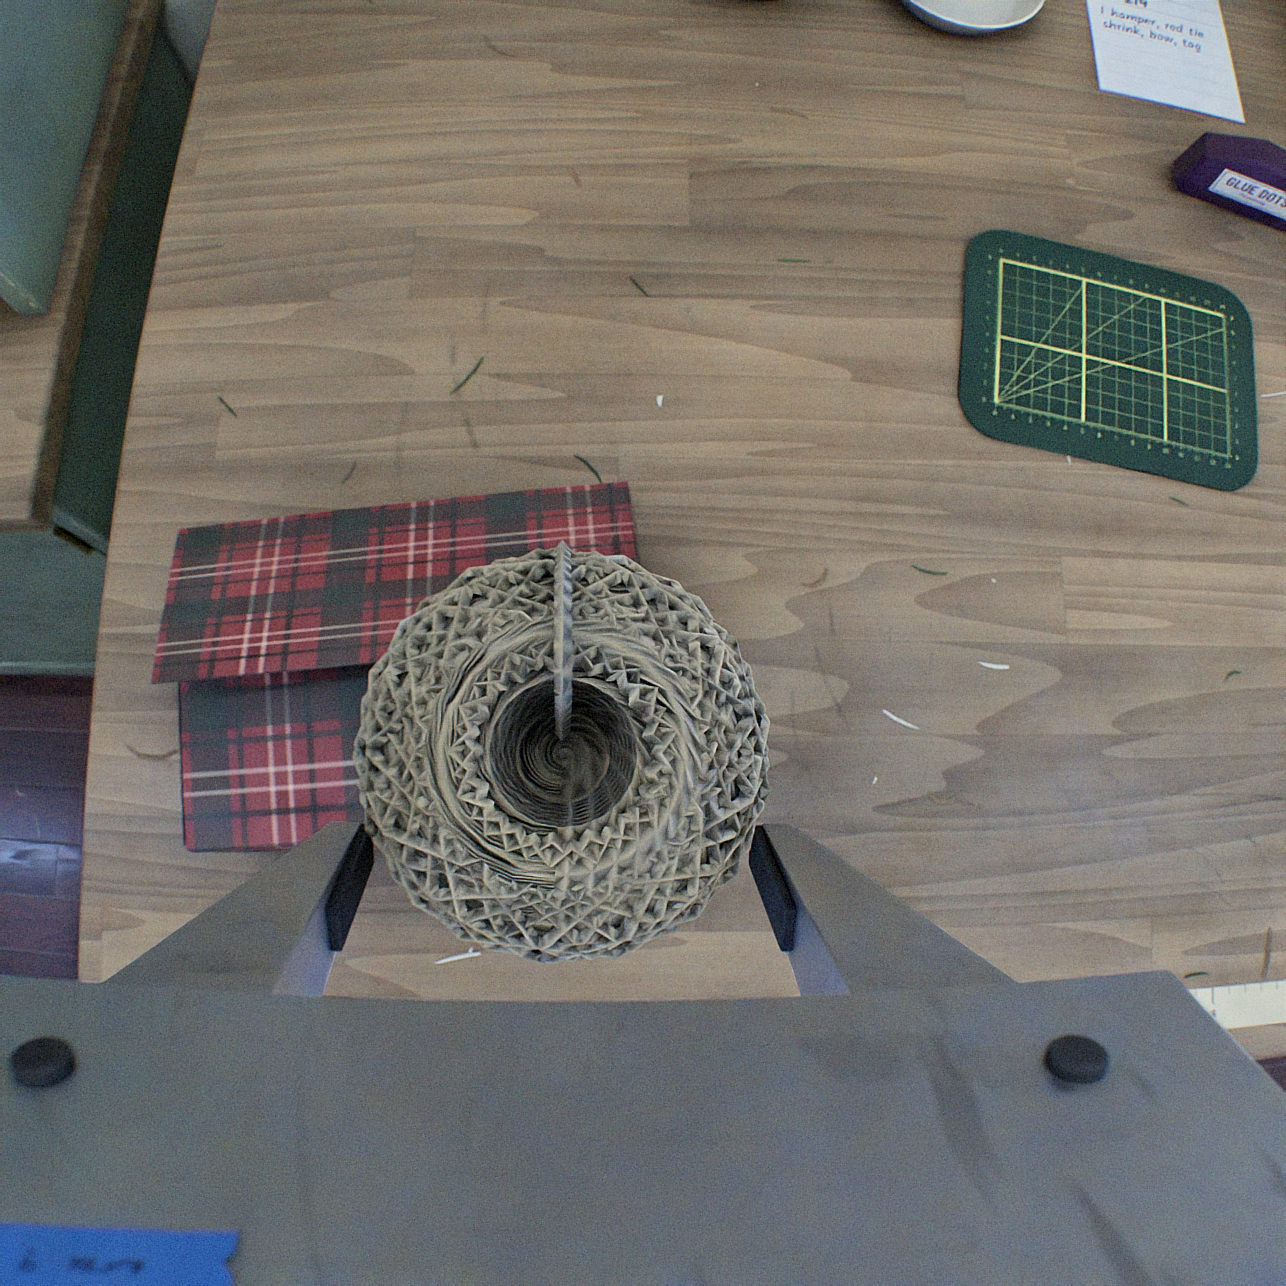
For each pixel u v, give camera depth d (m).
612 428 0.523
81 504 0.666
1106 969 0.474
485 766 0.159
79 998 0.095
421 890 0.170
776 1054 0.092
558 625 0.155
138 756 0.491
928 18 0.564
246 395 0.527
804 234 0.546
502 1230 0.070
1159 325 0.535
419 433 0.523
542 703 0.178
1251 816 0.487
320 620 0.407
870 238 0.546
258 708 0.426
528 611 0.163
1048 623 0.506
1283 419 0.529
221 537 0.434
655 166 0.553
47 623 1.021
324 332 0.534
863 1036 0.095
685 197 0.550
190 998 0.097
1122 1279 0.063
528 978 0.474
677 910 0.168
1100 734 0.495
